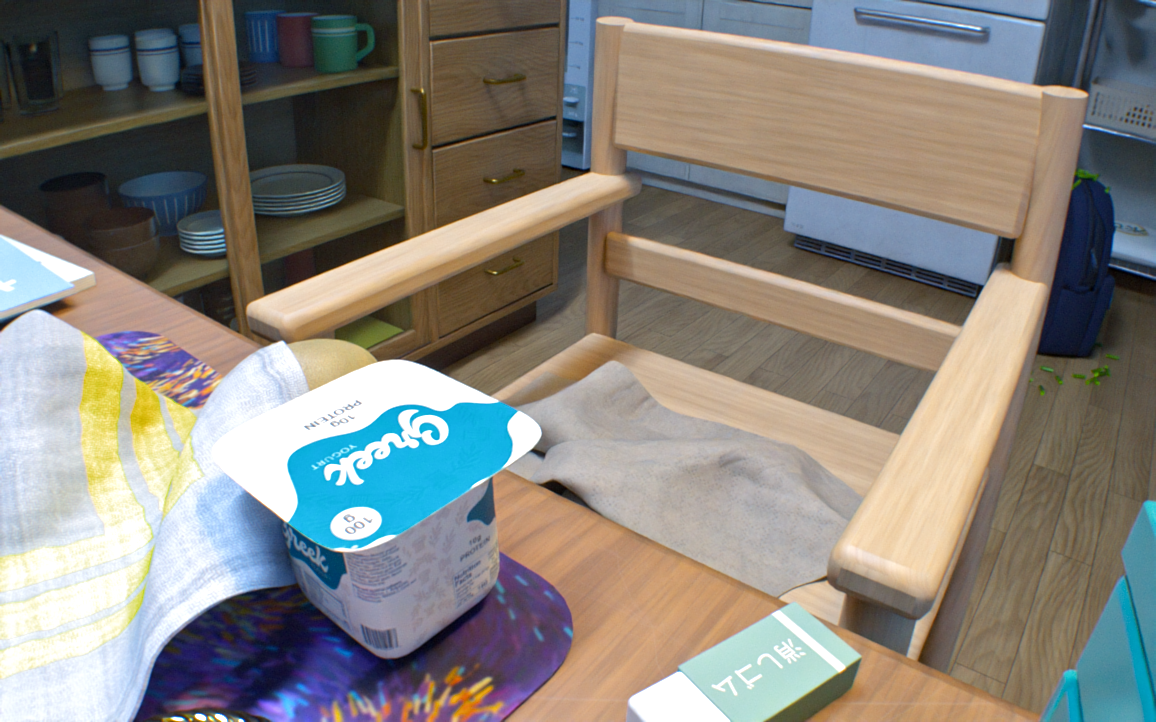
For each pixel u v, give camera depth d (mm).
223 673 192
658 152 643
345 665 198
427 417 204
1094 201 1794
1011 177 504
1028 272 525
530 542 245
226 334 353
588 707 193
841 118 552
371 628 188
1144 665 99
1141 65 2281
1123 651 106
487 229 557
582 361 726
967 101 502
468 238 540
